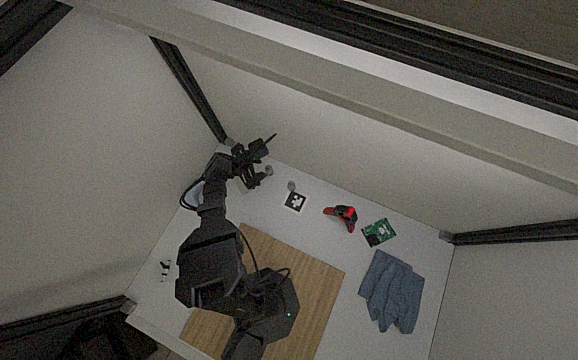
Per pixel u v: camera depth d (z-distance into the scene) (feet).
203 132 2.450
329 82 0.668
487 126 0.613
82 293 1.825
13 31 0.867
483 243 2.037
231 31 0.737
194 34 0.736
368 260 2.391
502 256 1.826
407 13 1.405
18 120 1.054
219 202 1.439
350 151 1.816
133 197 1.906
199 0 1.146
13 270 1.293
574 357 1.174
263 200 2.612
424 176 1.669
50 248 1.437
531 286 1.521
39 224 1.320
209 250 1.125
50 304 1.600
